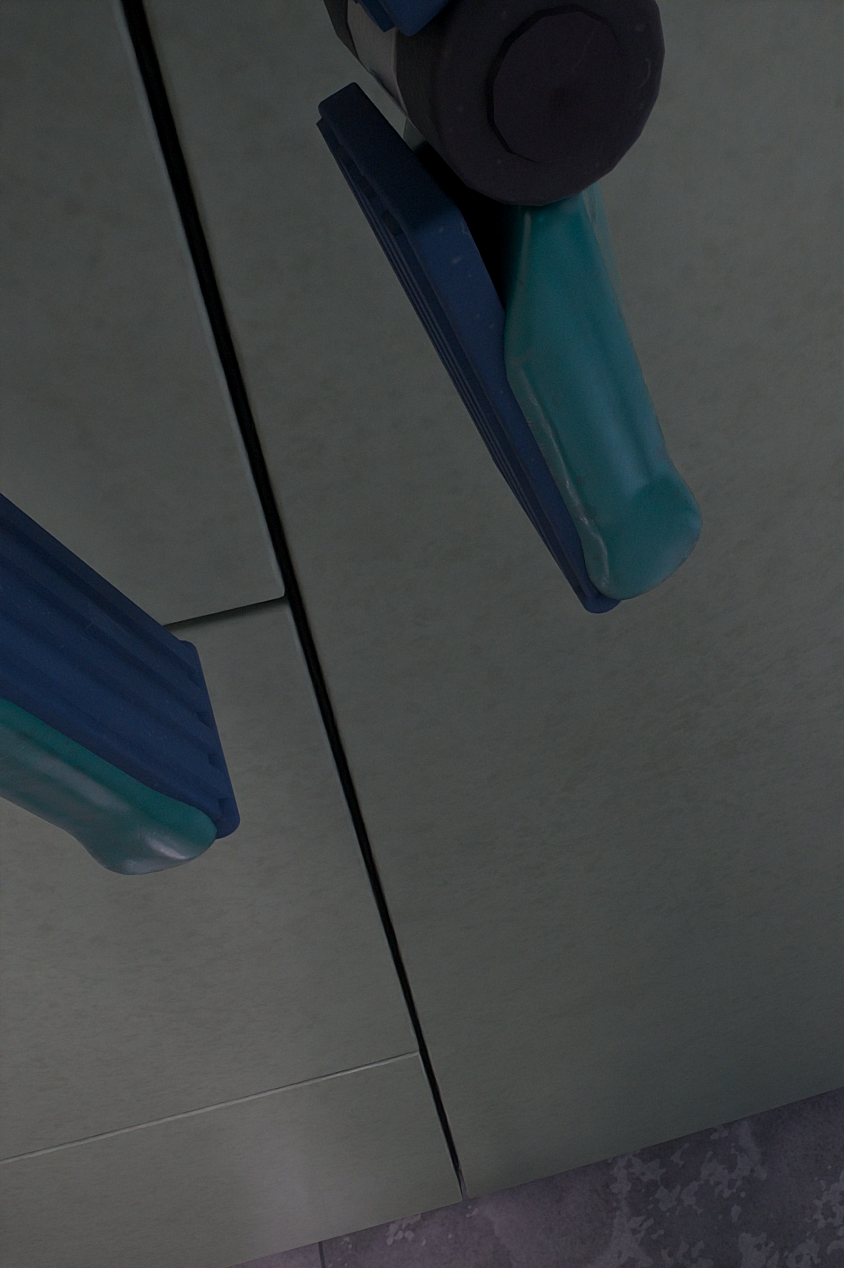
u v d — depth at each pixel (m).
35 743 0.081
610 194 0.176
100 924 0.307
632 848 0.354
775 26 0.161
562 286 0.069
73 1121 0.413
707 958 0.447
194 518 0.205
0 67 0.140
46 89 0.143
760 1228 0.723
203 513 0.205
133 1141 0.445
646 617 0.263
